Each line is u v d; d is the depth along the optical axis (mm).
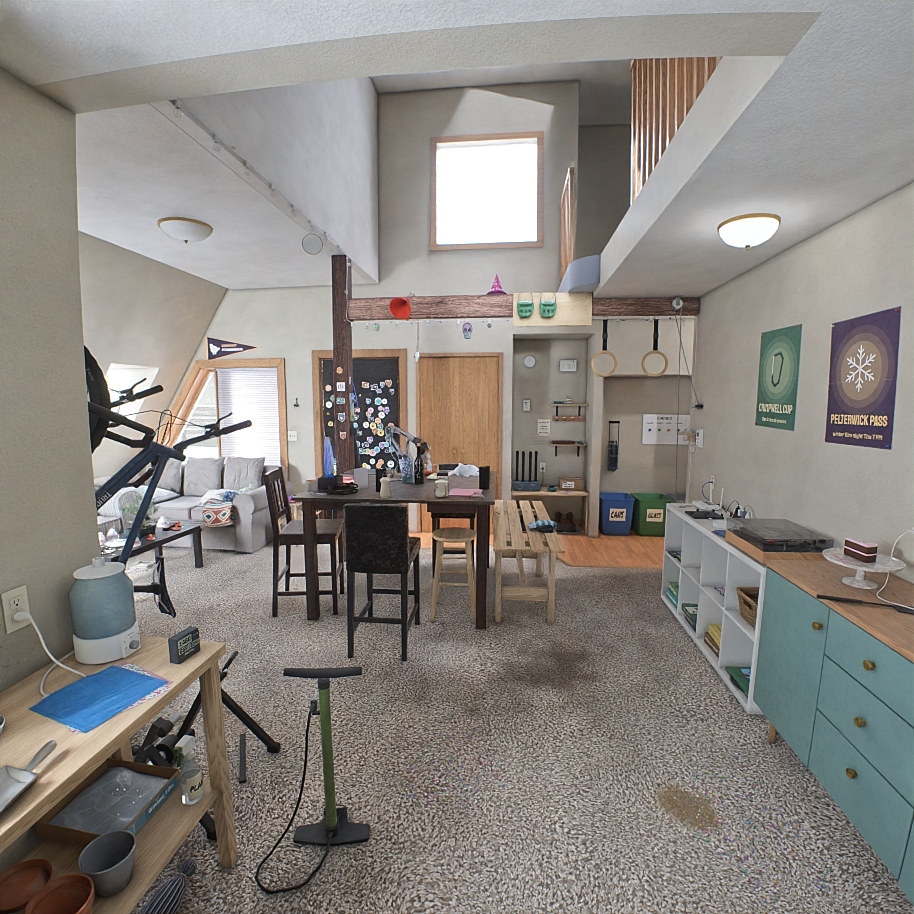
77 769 929
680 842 1606
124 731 1059
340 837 1628
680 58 2021
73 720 1074
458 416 5445
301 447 5703
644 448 5727
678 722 2255
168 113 2076
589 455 5473
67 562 1391
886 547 1924
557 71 4759
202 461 5412
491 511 5524
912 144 1492
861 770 1433
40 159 1262
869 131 1438
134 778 1460
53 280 1327
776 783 1850
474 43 1131
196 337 5577
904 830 1239
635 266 3103
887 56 1098
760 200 2016
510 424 5386
